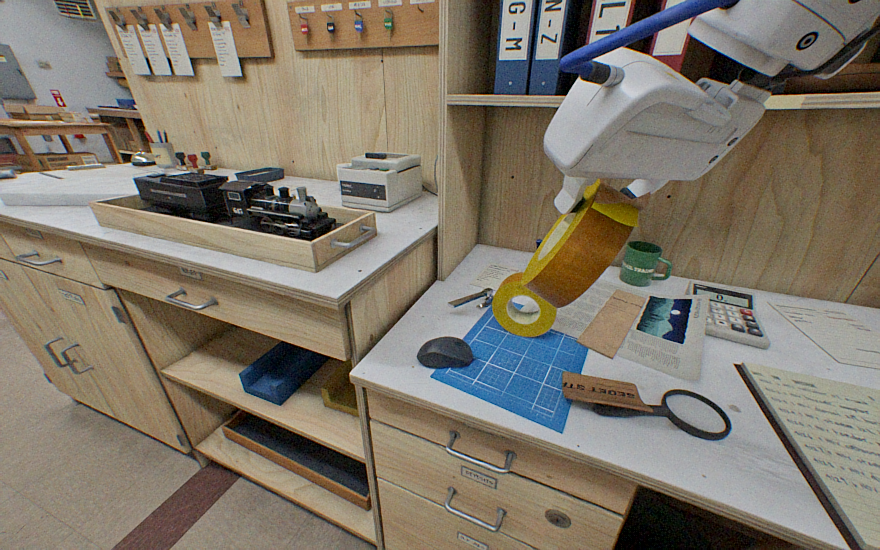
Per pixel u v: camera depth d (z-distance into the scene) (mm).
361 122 1107
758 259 849
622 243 274
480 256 1032
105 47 6348
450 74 690
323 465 1097
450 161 776
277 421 869
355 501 1000
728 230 848
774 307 797
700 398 537
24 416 1422
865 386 585
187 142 1453
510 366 604
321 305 579
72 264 880
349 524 966
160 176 787
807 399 539
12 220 835
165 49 1264
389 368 600
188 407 1123
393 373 589
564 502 550
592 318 743
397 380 574
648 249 896
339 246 612
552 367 603
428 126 1028
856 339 697
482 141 966
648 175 288
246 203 674
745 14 194
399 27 925
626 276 885
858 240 770
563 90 744
